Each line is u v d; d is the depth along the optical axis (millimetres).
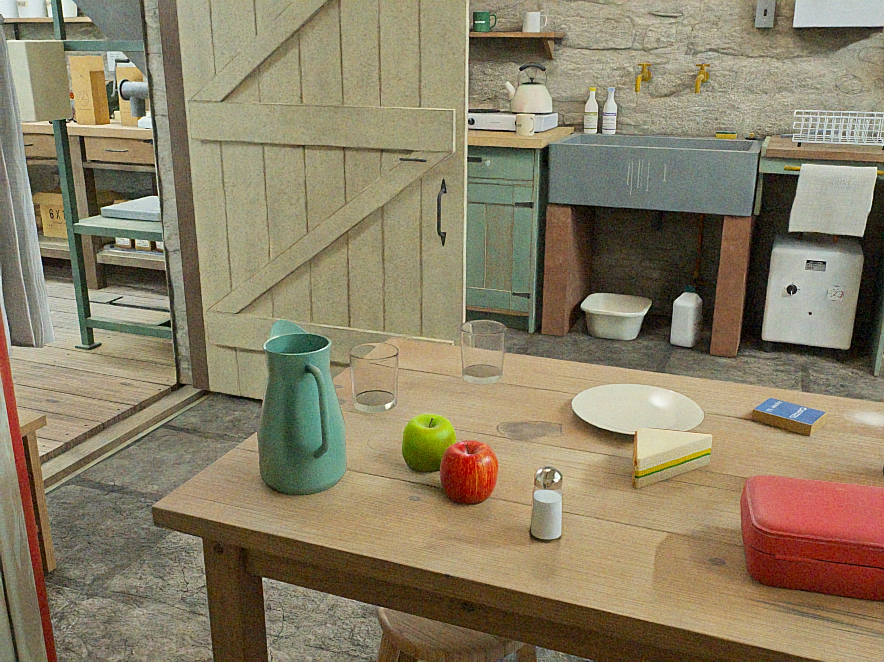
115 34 3582
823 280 3722
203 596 2191
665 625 891
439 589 984
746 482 1033
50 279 5067
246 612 1178
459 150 2761
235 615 1172
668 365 3755
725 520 1084
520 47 4339
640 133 4236
